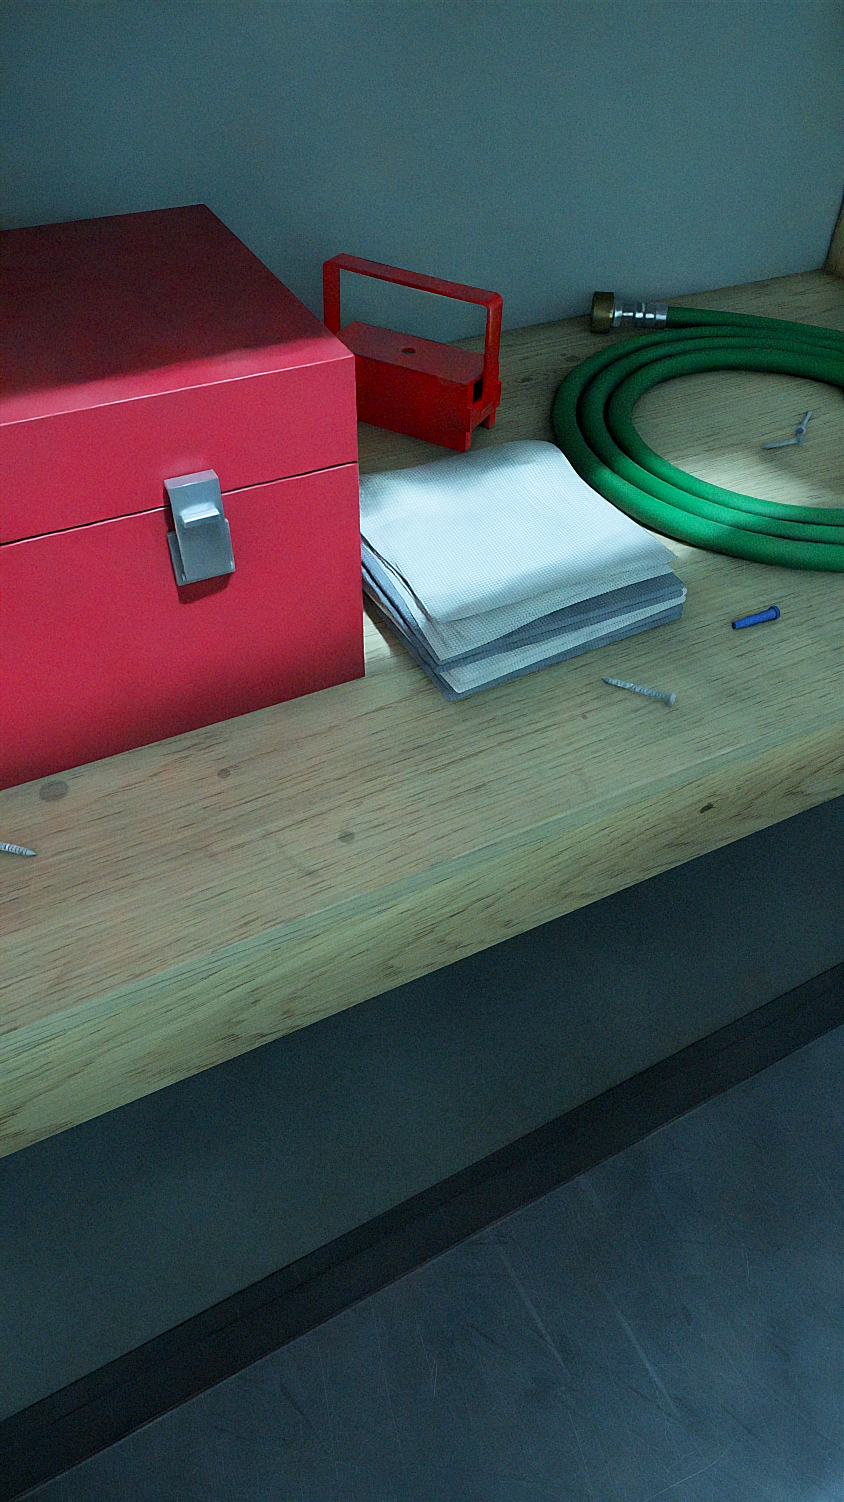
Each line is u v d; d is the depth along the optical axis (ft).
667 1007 2.241
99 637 1.486
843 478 2.338
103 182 2.166
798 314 3.001
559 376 2.675
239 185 2.296
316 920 1.463
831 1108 1.235
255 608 1.586
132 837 1.538
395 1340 1.046
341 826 1.563
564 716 1.749
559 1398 1.013
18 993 1.346
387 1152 1.999
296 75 2.198
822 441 2.459
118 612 1.472
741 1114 1.227
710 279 3.109
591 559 1.867
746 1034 1.717
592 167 2.671
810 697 1.799
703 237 2.990
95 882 1.477
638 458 2.295
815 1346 1.051
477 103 2.419
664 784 1.676
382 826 1.565
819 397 2.624
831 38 2.741
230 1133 2.018
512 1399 1.012
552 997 2.252
